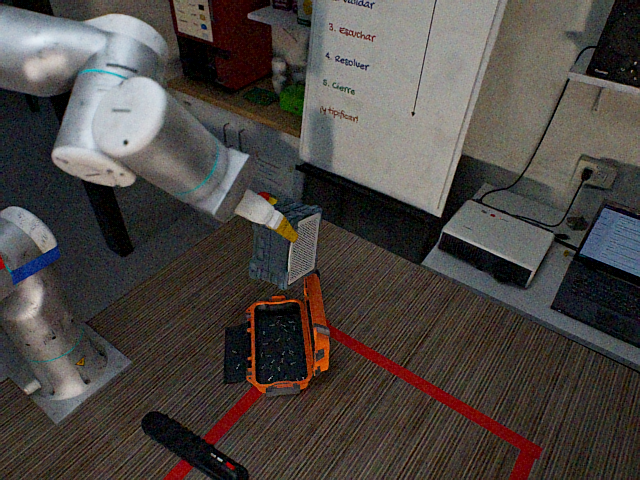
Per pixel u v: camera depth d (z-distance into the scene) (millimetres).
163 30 2181
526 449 991
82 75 591
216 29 1842
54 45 586
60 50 590
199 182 603
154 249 2592
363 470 951
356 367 1127
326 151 1729
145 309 1241
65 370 999
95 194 2279
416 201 1610
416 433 1010
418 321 1234
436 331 1212
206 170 599
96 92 578
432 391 1085
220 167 621
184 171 574
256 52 2019
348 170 1709
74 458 954
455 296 1301
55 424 1000
